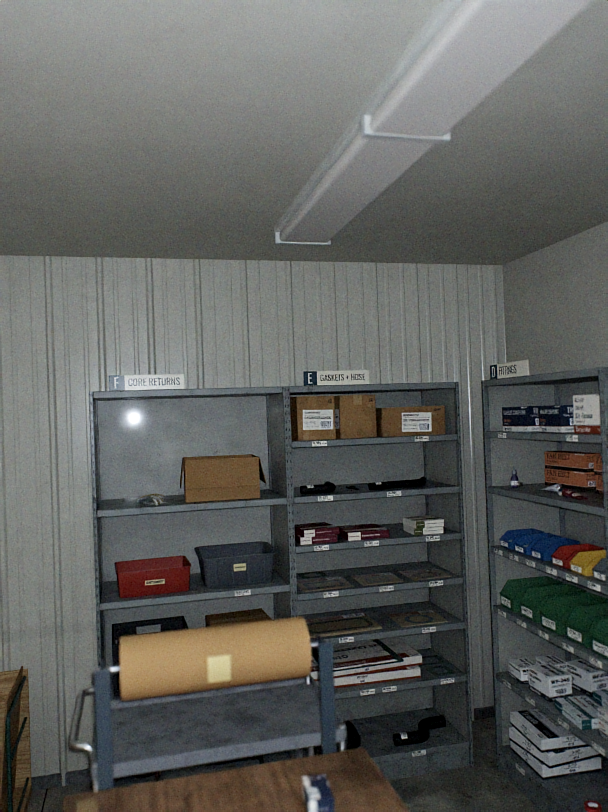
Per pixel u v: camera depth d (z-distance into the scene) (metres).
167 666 1.788
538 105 1.947
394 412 3.520
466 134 2.135
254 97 1.834
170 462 3.596
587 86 1.841
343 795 1.678
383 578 3.538
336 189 2.373
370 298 3.937
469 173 2.491
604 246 3.240
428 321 4.018
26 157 2.190
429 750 3.444
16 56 1.587
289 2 1.417
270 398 3.642
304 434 3.387
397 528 3.711
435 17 1.451
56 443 3.494
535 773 3.171
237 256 3.655
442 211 2.959
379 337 3.944
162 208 2.773
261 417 3.720
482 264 4.088
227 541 3.660
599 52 1.665
